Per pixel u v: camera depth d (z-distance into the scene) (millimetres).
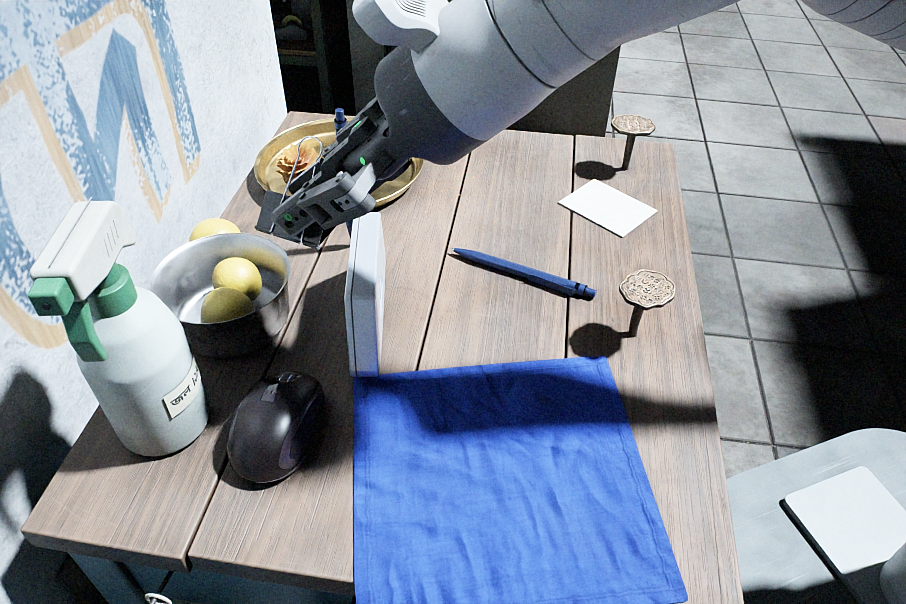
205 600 527
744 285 1740
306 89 2474
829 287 1739
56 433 527
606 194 722
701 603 414
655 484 475
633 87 2520
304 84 2503
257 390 484
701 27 2950
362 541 441
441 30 366
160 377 437
